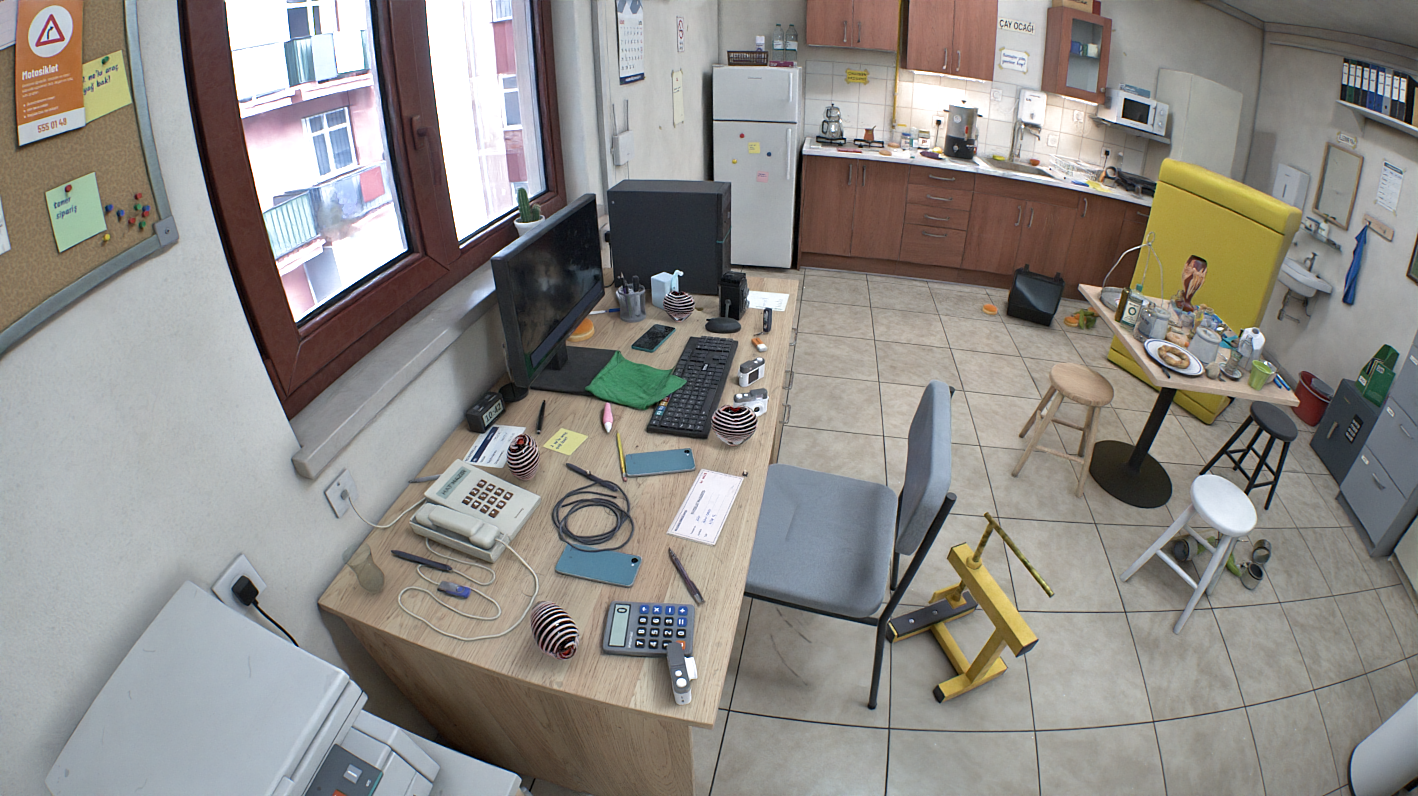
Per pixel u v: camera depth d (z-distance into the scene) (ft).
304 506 2.762
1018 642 3.783
